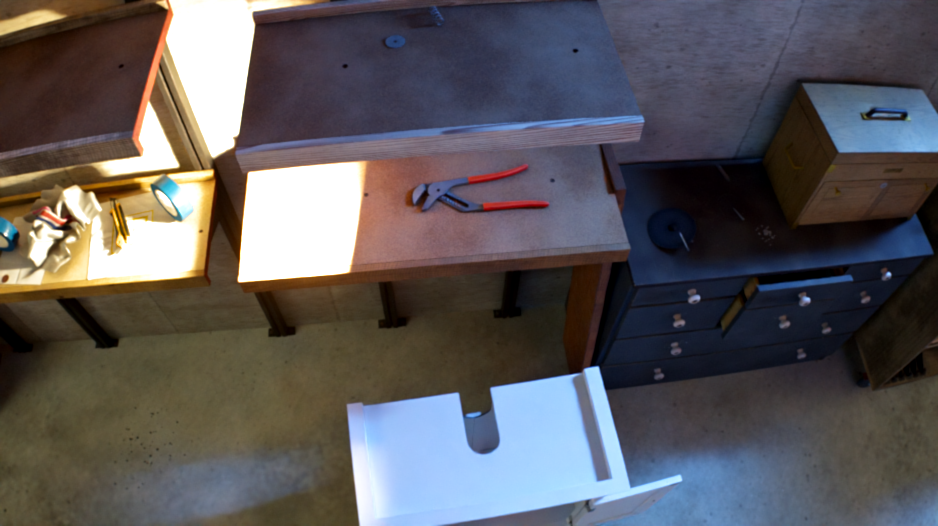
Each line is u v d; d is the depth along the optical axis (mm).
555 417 1665
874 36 1456
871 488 2076
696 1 1366
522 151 1563
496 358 2371
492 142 1112
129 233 1523
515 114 1109
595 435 1639
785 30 1444
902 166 1506
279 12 1228
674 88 1596
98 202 1586
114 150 1019
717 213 1736
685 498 2098
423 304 2394
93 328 2235
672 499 2097
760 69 1554
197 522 2040
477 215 1466
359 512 1509
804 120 1576
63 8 1181
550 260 1429
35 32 1146
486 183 1512
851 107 1526
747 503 2079
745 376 2328
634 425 2238
